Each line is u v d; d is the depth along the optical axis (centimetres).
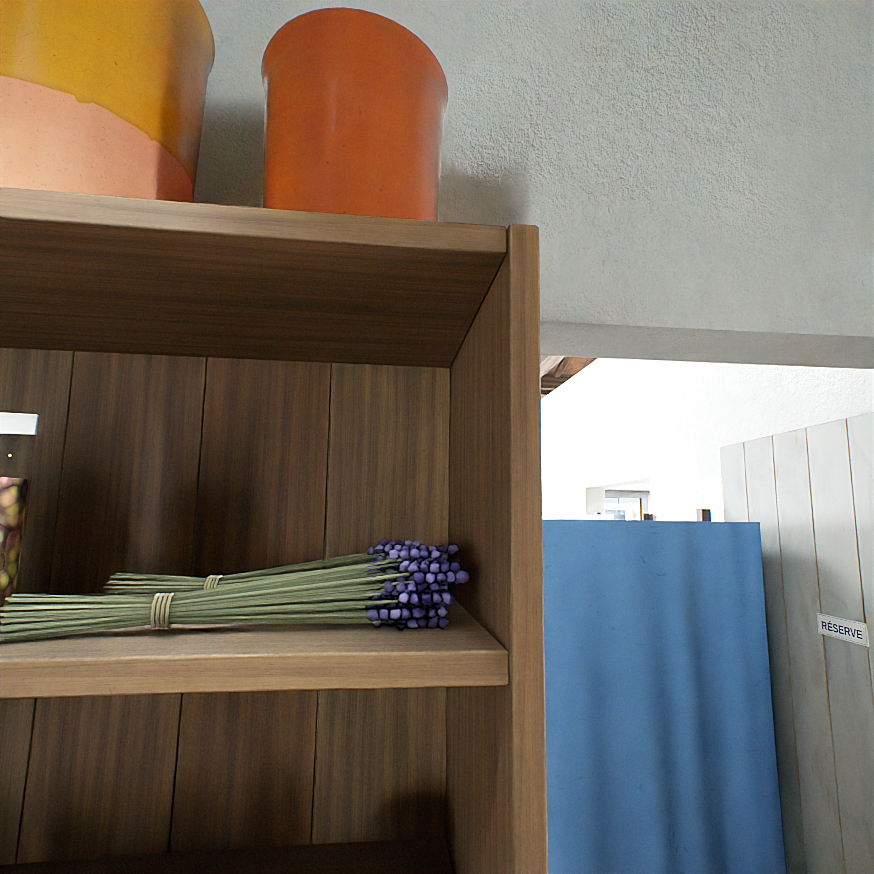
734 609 163.2
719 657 162.0
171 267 43.3
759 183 80.6
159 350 64.7
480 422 49.1
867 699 143.5
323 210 47.1
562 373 750.2
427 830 63.1
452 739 60.4
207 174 71.8
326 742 63.1
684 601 161.2
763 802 156.2
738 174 80.4
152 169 49.4
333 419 68.0
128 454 64.9
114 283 46.4
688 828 154.4
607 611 159.3
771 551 180.5
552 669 154.2
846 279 80.0
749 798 156.0
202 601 41.2
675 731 157.7
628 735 155.2
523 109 78.0
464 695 53.5
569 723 152.3
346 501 66.9
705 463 270.9
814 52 84.5
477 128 76.9
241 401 67.1
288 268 43.1
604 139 78.8
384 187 48.2
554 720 152.4
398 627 42.6
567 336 80.2
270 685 34.6
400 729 64.2
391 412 68.9
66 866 57.7
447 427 69.4
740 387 246.7
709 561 165.2
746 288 78.1
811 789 162.4
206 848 60.5
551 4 80.7
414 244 39.5
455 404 65.2
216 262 42.3
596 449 404.0
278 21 75.6
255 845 61.0
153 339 60.7
